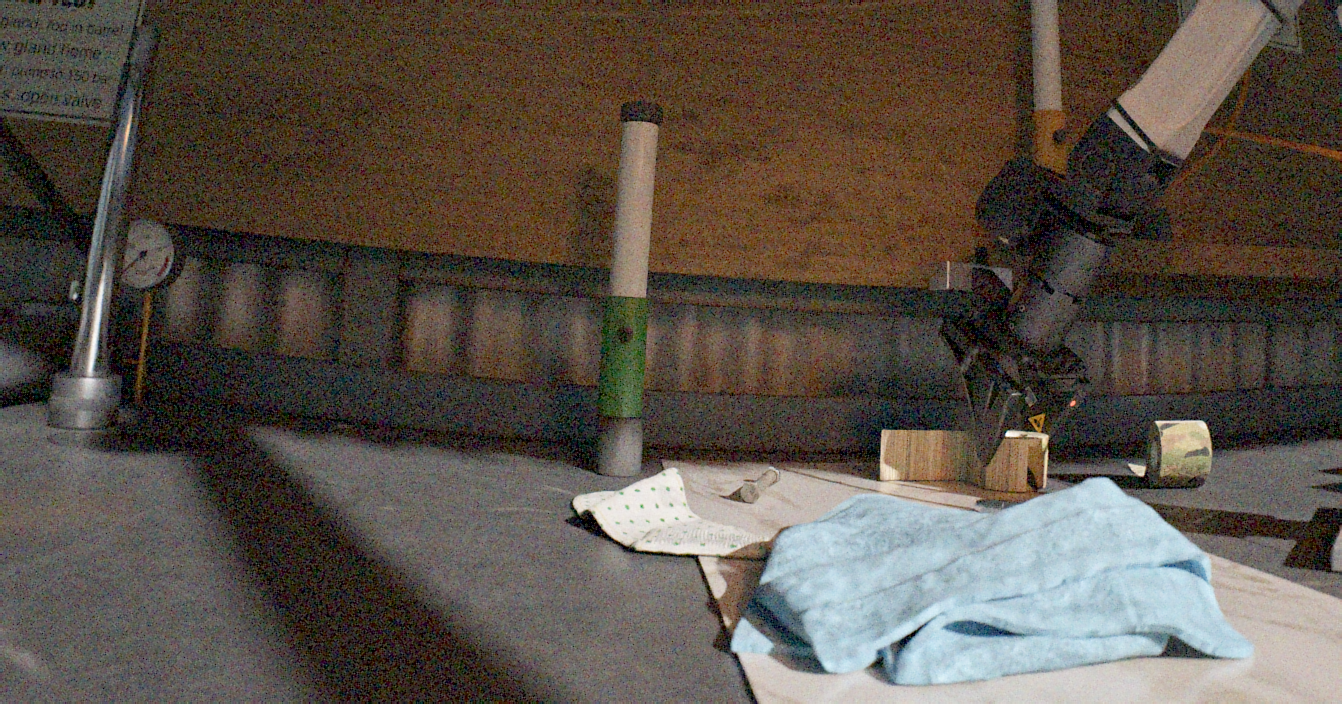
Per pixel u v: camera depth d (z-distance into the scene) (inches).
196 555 12.71
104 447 19.15
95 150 28.80
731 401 33.06
